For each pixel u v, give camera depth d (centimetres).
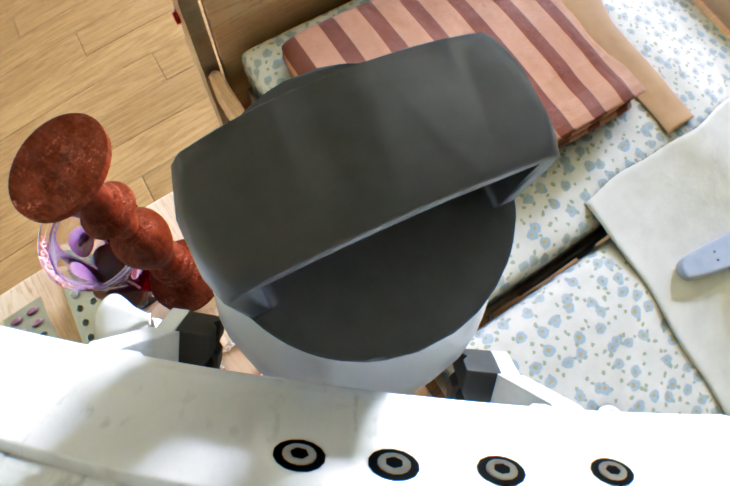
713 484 8.8
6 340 10.4
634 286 82.9
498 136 7.1
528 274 86.4
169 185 148.1
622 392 77.6
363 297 9.1
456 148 6.9
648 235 85.6
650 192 88.2
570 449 9.8
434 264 9.3
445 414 10.6
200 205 6.9
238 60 105.2
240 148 6.9
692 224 86.4
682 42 100.6
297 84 9.9
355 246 9.3
